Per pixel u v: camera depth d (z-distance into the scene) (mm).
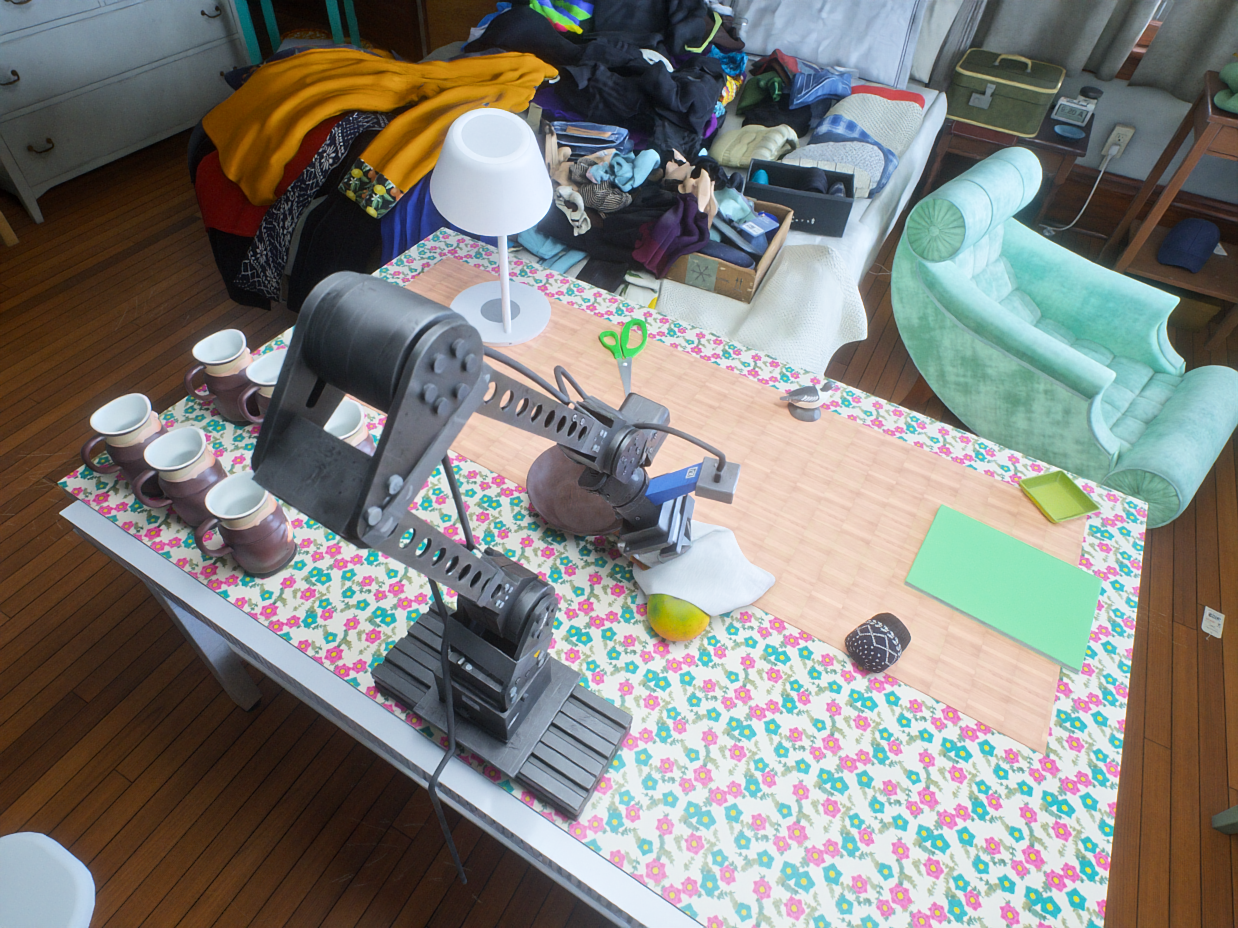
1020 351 1960
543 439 1168
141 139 3143
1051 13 2773
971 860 781
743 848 779
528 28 2462
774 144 2073
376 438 1157
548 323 1373
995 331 1989
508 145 1095
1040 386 1973
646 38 2534
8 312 2535
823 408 1253
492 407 505
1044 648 944
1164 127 2892
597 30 2624
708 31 2645
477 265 1496
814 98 2331
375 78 1831
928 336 2171
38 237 2852
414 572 992
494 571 632
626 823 790
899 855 781
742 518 1079
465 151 1077
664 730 861
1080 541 1079
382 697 872
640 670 911
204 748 1574
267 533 924
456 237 1564
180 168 3271
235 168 1870
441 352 383
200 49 3214
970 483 1147
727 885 755
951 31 2845
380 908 1390
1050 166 2756
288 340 1308
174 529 1022
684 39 2600
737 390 1270
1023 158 2126
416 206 1775
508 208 1126
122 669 1685
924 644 951
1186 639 1871
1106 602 1012
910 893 757
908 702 899
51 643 1720
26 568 1853
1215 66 2556
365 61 1861
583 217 1745
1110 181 3079
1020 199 2113
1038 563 1036
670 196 1712
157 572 977
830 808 811
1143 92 2855
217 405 1137
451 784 812
